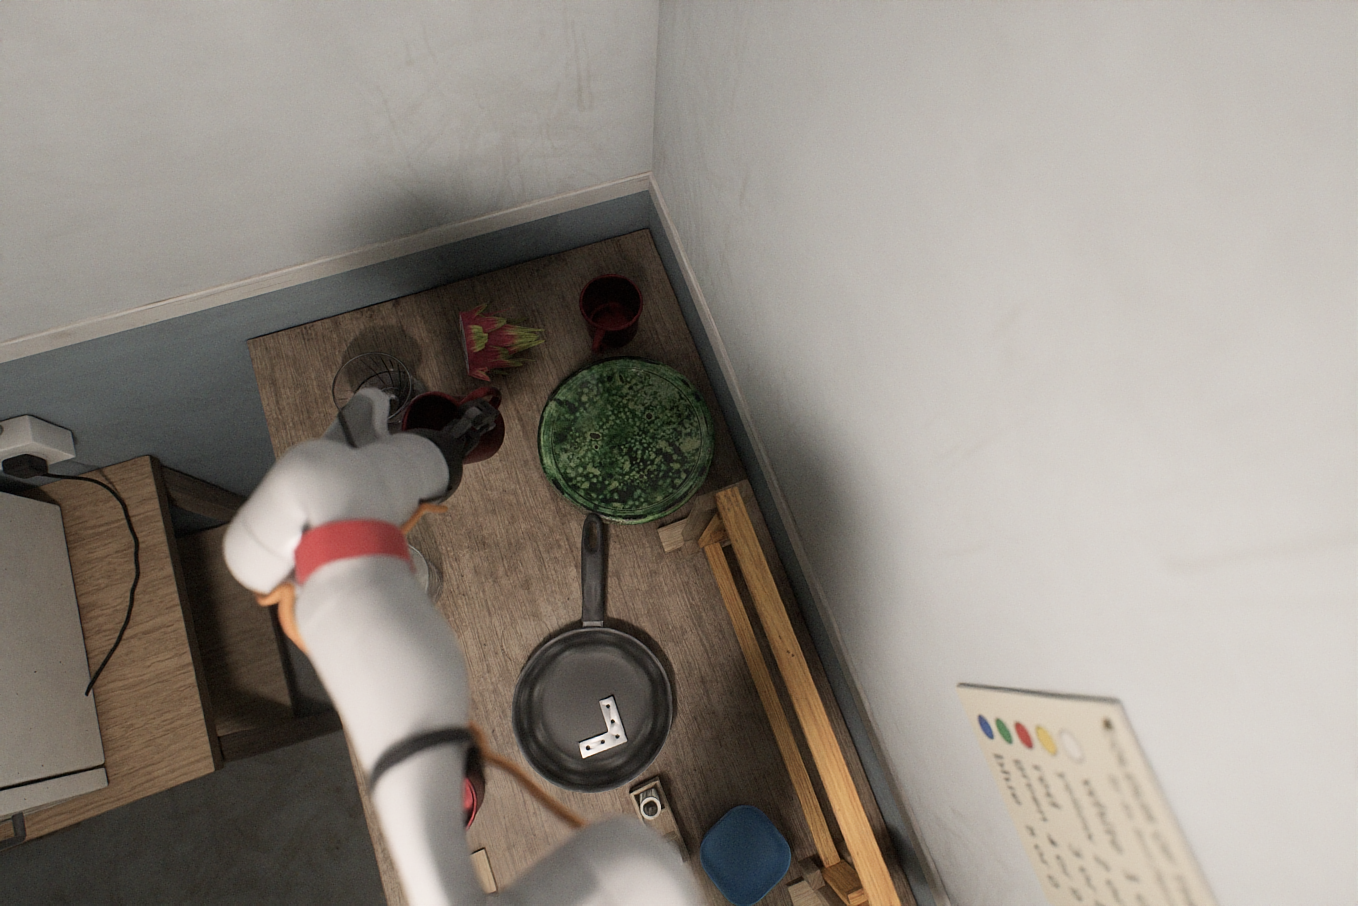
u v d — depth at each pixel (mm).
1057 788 481
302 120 732
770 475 919
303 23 638
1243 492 281
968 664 563
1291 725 295
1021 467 414
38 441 1034
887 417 559
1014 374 392
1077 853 484
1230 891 363
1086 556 384
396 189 872
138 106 658
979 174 366
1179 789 374
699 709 967
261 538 442
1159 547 332
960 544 513
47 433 1057
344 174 820
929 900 879
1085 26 281
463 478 1021
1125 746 396
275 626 1637
